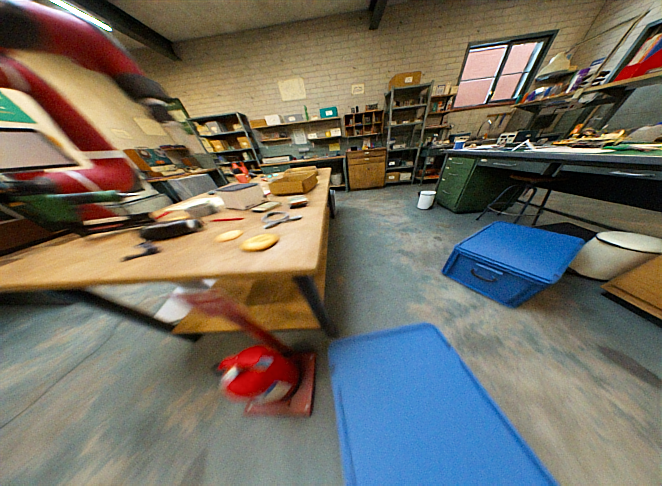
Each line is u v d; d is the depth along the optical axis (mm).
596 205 1768
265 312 791
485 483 307
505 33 2213
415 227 1734
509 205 1816
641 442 473
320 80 2540
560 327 757
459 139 2877
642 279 714
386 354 509
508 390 593
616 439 481
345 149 3226
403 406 406
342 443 365
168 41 2226
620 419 512
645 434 484
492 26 2172
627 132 907
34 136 566
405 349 516
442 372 457
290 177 1020
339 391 443
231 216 629
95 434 598
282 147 3206
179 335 785
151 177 2480
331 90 2620
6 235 2181
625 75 982
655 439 475
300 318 744
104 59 384
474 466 324
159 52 2174
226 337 873
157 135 2842
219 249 408
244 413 596
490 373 639
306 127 2972
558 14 2106
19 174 550
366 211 2277
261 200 733
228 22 2038
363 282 1122
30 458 562
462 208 1846
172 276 333
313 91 2629
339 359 509
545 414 536
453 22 2150
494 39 2246
